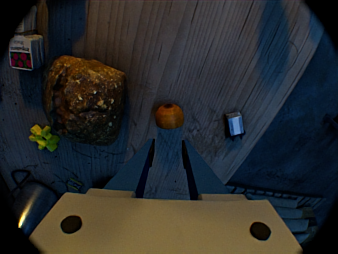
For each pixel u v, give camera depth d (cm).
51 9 22.2
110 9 22.7
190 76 28.3
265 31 23.7
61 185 48.6
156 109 32.2
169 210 5.2
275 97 30.0
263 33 23.9
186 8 22.5
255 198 169.4
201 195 7.6
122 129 35.3
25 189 43.8
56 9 22.3
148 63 27.3
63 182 47.6
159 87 29.6
